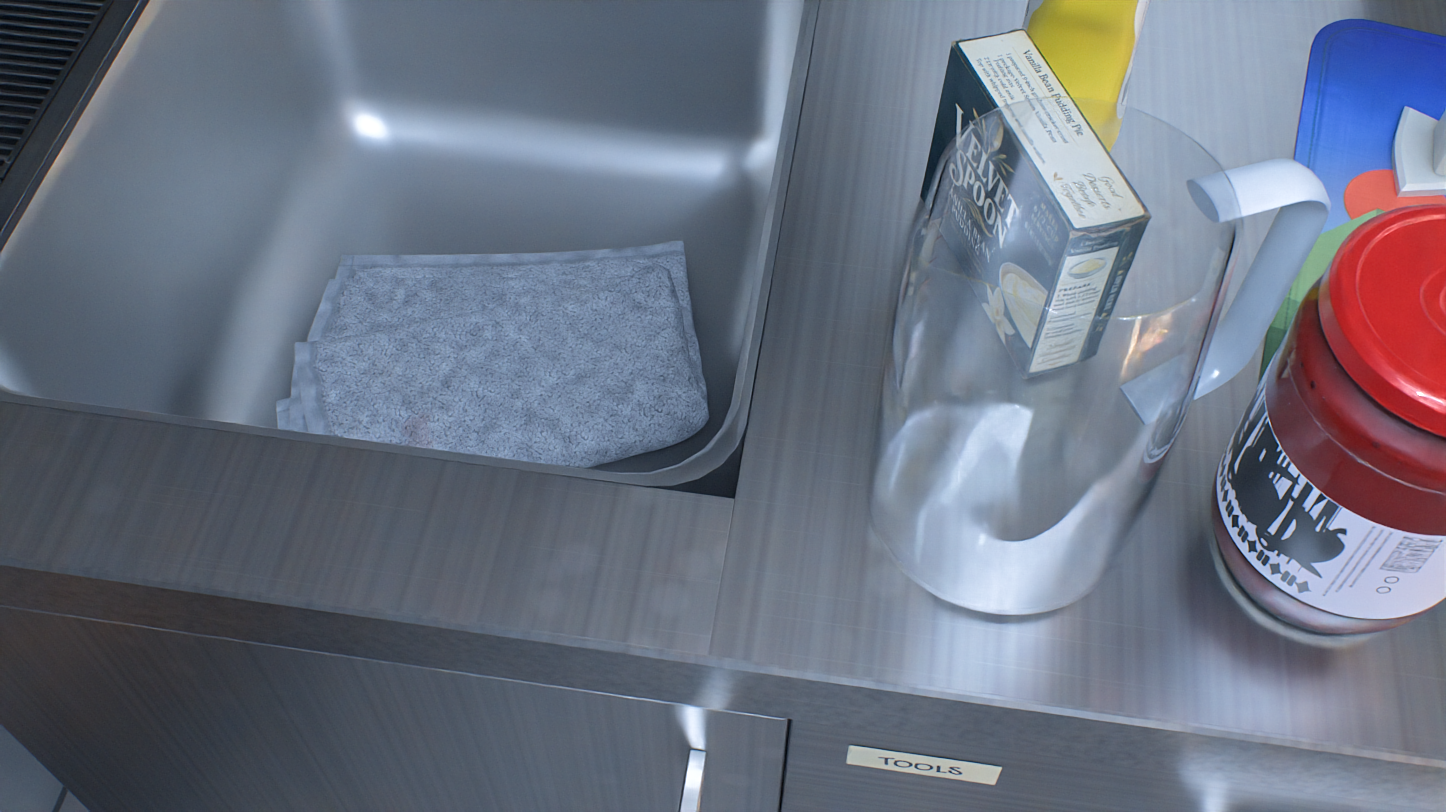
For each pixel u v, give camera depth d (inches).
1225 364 20.63
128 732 26.50
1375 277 16.80
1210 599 20.76
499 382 31.72
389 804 27.63
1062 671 20.08
